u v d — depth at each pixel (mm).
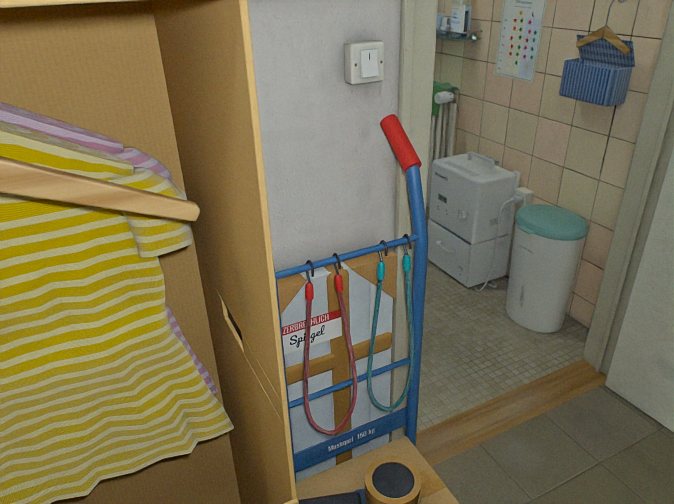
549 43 1848
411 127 948
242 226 527
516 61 1995
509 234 2227
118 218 599
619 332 1682
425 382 1770
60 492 712
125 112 715
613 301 1674
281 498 697
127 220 603
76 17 645
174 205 517
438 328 2027
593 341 1786
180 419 761
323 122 878
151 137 744
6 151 514
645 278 1496
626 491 1390
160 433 743
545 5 1821
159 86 721
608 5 1621
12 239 556
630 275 1596
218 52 453
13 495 684
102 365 648
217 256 689
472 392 1723
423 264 892
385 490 894
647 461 1469
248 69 395
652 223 1436
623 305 1644
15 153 518
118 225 602
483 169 2139
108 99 699
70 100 679
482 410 1653
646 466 1455
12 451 664
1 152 513
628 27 1582
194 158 668
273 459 681
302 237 956
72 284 596
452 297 2209
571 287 1906
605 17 1639
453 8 2104
